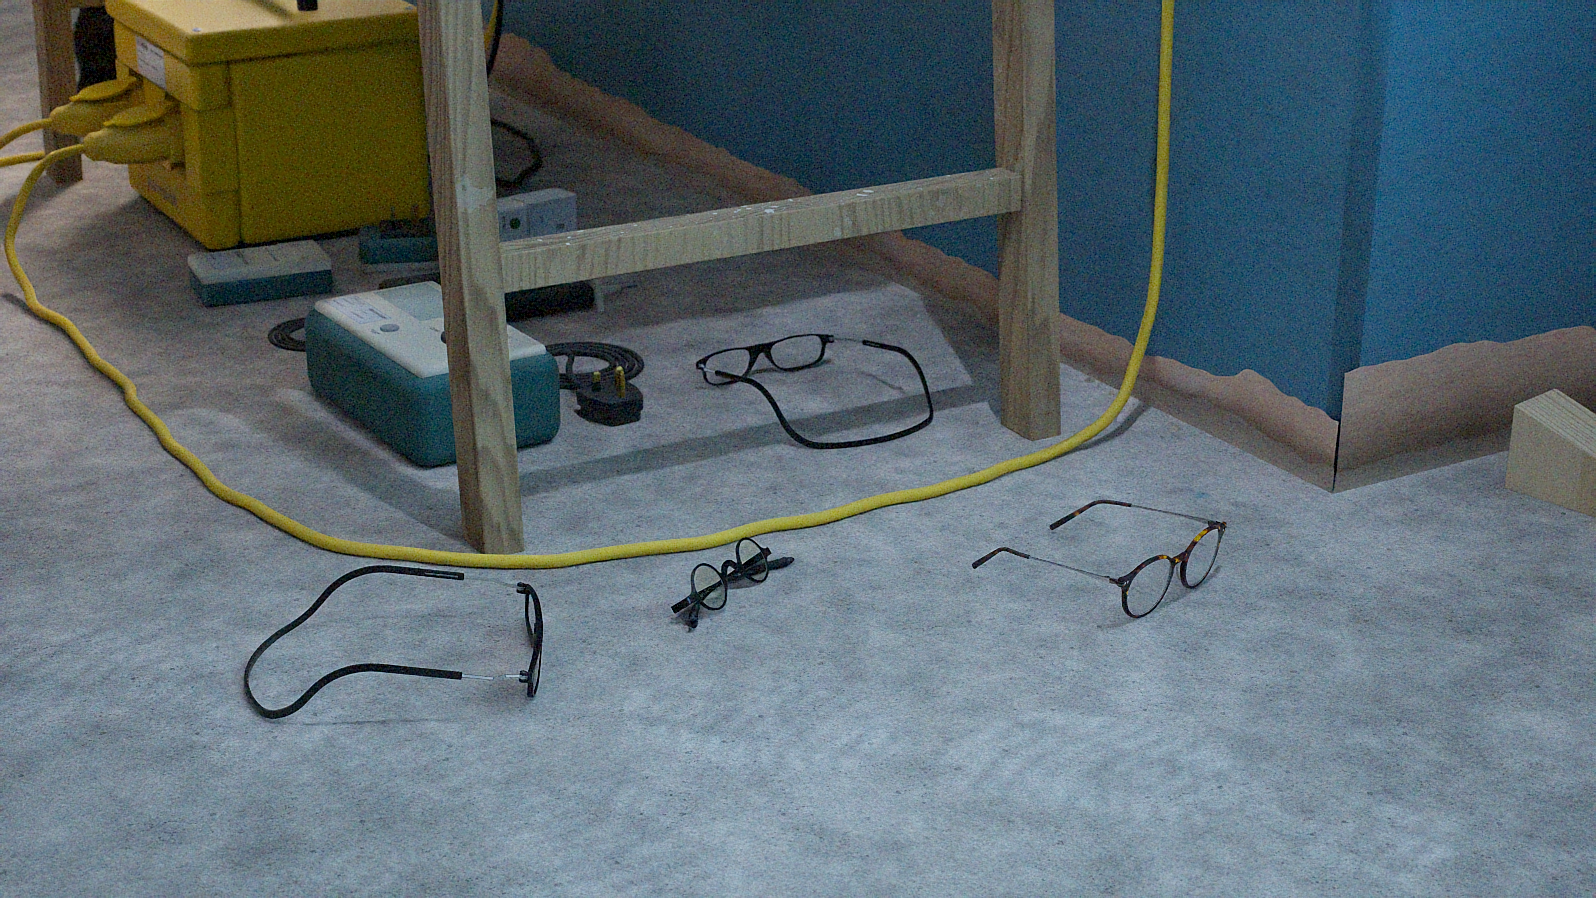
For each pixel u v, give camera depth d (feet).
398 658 5.326
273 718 5.038
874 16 7.757
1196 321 6.615
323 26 8.043
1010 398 6.640
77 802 4.723
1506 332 6.401
